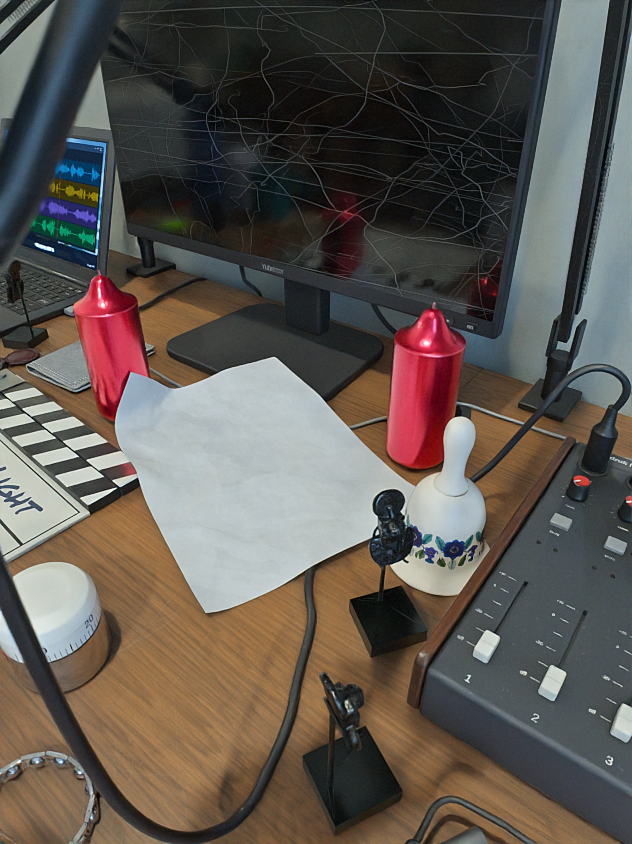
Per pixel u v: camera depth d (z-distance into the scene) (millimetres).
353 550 455
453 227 506
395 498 348
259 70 552
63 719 178
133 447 556
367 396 642
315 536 460
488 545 460
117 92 685
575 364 665
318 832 292
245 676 366
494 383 666
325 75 513
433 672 315
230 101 590
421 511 407
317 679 365
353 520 473
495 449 563
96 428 591
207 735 335
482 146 459
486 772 317
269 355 695
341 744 319
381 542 356
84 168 836
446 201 499
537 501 431
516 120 434
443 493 403
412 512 416
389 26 459
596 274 606
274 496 506
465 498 401
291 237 624
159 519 479
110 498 495
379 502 346
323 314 724
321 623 400
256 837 290
